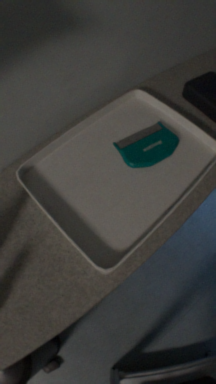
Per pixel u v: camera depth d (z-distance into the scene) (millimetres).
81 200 307
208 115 373
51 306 249
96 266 250
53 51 249
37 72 259
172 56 427
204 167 326
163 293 1085
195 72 448
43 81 276
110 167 329
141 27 307
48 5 190
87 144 349
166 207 299
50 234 290
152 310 1046
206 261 1148
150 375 768
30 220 300
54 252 280
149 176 321
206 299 1051
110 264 268
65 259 276
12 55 215
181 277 1118
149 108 383
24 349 221
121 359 929
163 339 969
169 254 1179
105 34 278
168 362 904
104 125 366
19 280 263
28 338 228
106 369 904
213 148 340
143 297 1081
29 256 277
